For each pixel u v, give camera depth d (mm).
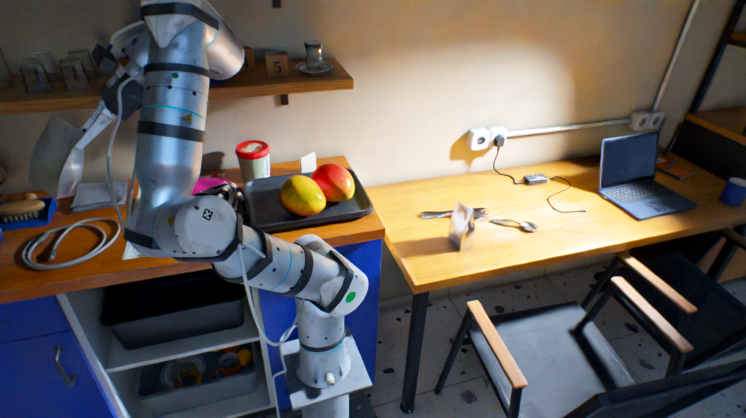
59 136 914
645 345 2118
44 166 912
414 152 1806
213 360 1824
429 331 2148
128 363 1373
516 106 1840
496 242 1532
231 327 1490
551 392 1407
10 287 1063
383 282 2156
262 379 1763
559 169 2001
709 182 1945
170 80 741
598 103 1970
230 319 1465
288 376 1242
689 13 1849
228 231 721
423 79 1644
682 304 1438
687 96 2119
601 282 1763
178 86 744
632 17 1782
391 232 1560
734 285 2496
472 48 1638
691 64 2017
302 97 1538
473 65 1677
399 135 1741
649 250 2499
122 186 1442
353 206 1378
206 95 795
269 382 1599
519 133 1894
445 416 1783
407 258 1444
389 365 1977
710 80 2064
